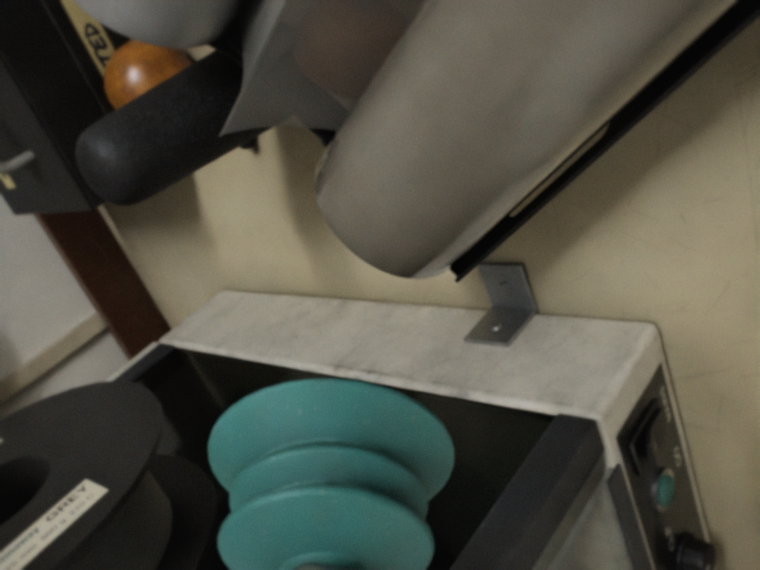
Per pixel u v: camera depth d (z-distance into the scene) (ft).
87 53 1.584
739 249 1.078
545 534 1.007
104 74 1.517
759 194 1.012
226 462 0.321
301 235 1.709
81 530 0.932
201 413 2.023
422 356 1.407
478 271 1.429
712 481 1.385
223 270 2.023
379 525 0.280
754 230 1.047
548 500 1.007
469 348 1.372
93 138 1.102
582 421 1.099
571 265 1.283
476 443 1.324
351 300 1.723
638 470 1.195
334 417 0.297
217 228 1.913
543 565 1.433
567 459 1.047
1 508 1.177
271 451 0.304
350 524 0.277
